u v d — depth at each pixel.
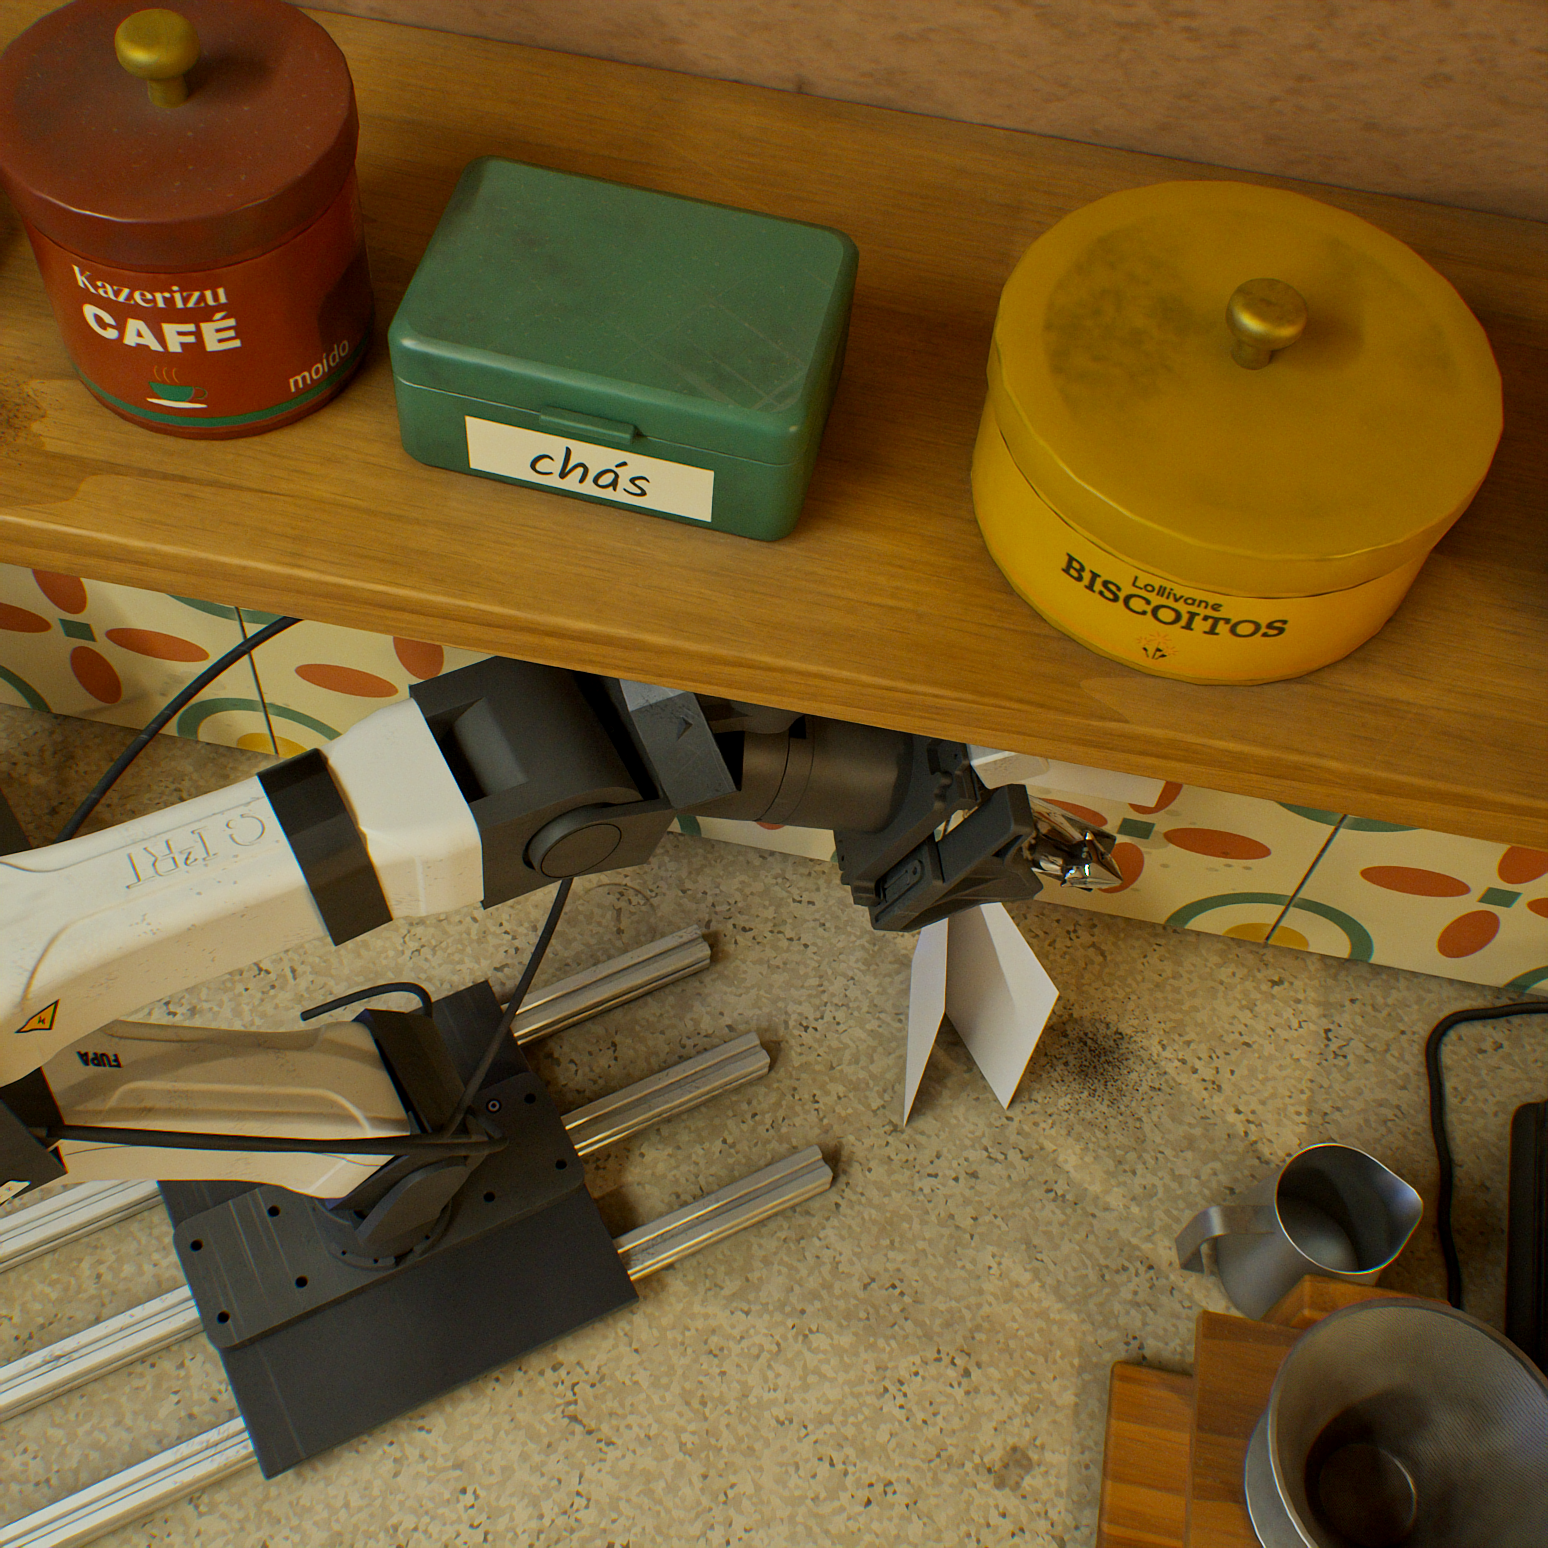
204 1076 0.776
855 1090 1.080
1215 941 1.144
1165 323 0.563
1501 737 0.574
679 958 1.093
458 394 0.568
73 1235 1.002
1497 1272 1.048
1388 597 0.564
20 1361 0.955
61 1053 0.723
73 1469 0.949
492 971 1.104
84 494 0.588
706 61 0.703
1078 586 0.562
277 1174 0.837
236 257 0.544
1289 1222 1.053
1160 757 0.577
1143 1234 1.047
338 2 0.711
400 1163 0.860
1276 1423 0.747
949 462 0.617
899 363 0.638
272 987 1.090
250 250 0.544
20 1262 0.998
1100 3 0.655
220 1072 0.785
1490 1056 1.116
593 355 0.557
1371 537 0.525
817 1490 0.966
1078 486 0.530
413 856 0.670
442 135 0.681
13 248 0.640
